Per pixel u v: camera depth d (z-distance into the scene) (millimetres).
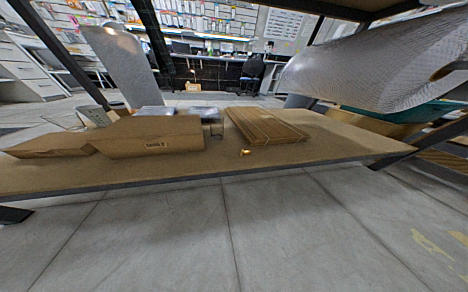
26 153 291
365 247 322
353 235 346
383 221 385
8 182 243
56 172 272
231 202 416
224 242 317
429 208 434
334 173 572
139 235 321
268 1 468
